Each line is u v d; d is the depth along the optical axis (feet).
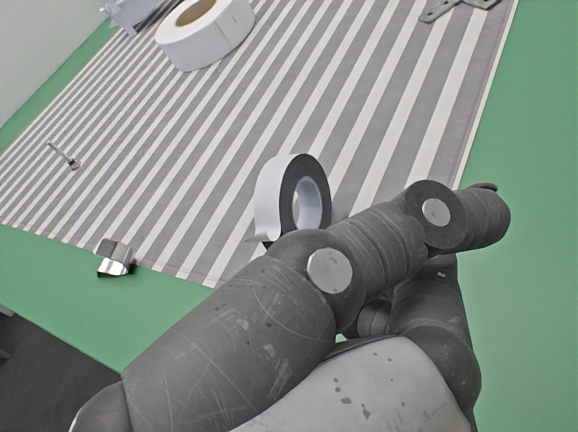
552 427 0.715
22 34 3.217
